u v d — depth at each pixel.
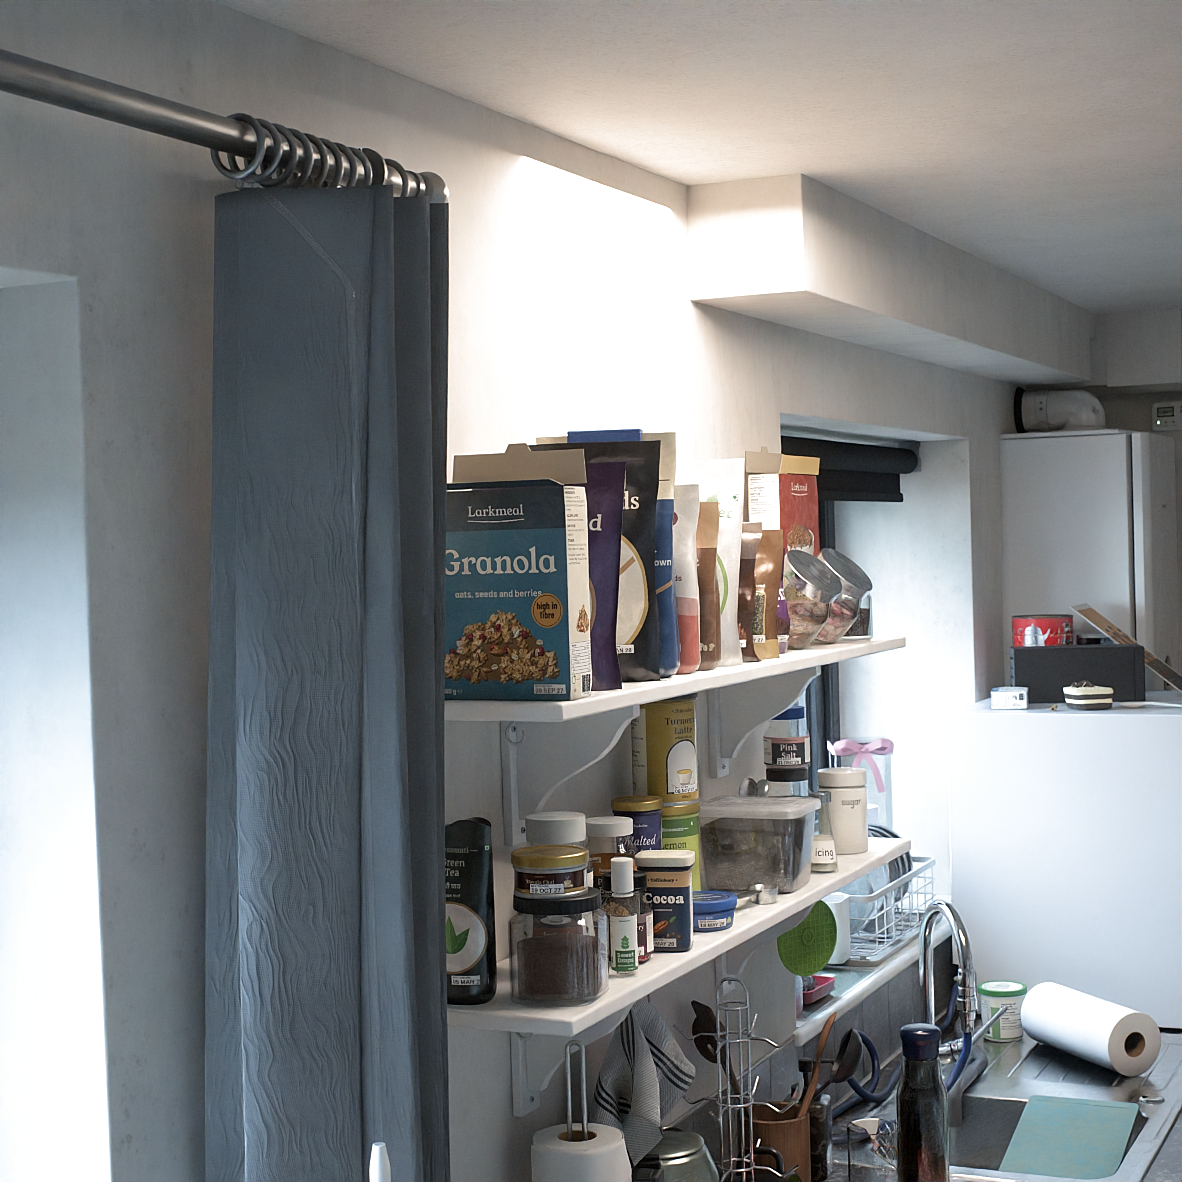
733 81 2.105
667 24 1.863
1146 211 3.053
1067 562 4.288
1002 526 4.347
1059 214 3.060
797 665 2.513
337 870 1.645
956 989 3.726
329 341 1.625
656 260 2.624
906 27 1.899
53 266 1.539
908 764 4.186
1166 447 4.434
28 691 1.601
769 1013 2.969
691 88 2.132
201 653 1.705
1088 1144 3.048
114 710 1.598
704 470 2.408
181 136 1.537
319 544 1.631
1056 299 4.119
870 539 4.204
